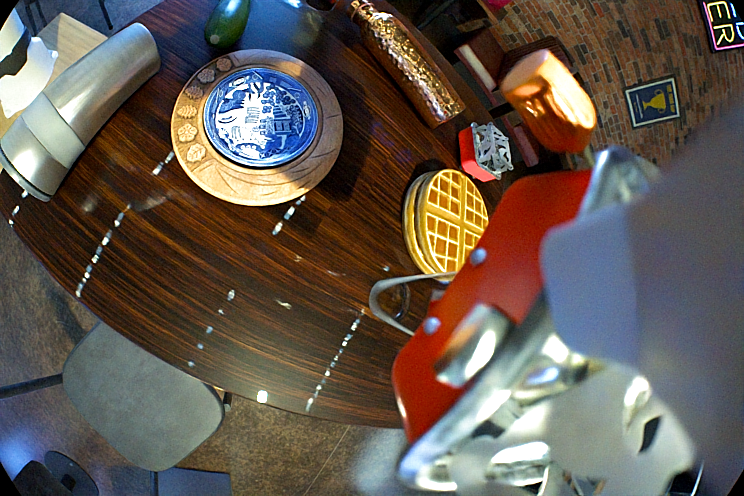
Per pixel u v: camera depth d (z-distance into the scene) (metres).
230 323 0.198
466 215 0.356
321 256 0.258
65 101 0.055
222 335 0.192
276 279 0.229
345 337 0.267
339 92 0.284
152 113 0.153
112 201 0.133
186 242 0.180
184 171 0.179
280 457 0.813
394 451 1.183
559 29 1.258
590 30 1.045
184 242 0.179
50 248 0.084
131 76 0.107
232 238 0.206
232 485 0.644
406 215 0.315
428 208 0.309
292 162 0.220
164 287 0.164
